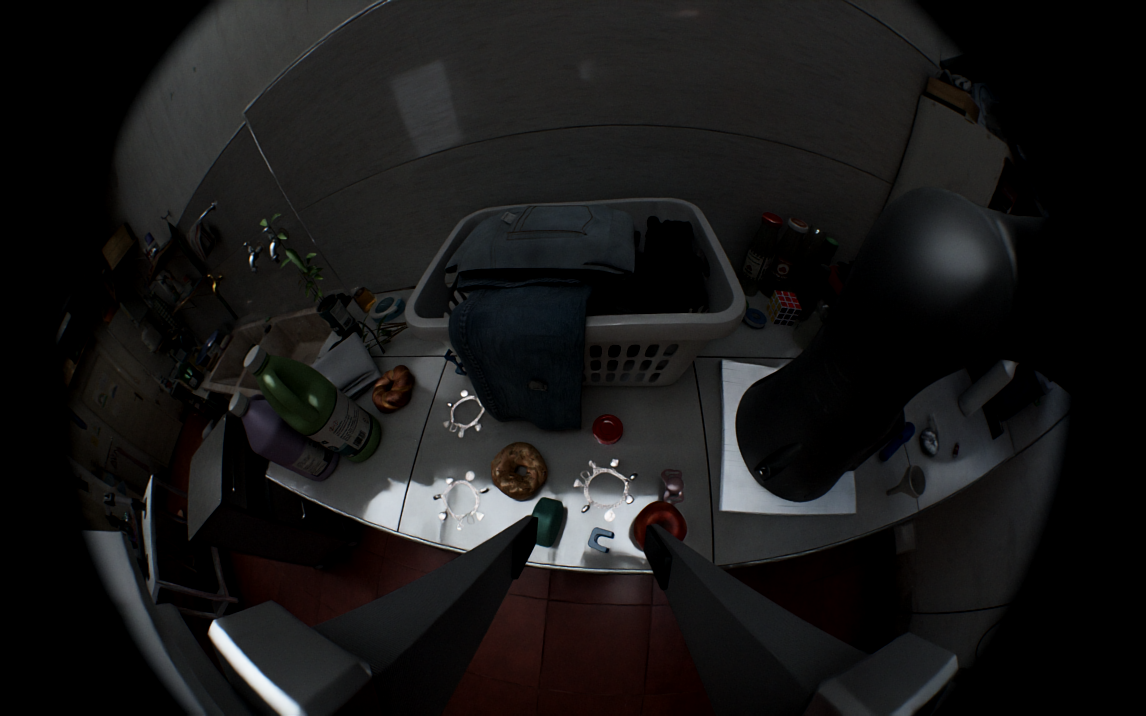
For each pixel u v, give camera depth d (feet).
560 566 1.208
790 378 1.076
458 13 0.758
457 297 2.407
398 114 1.264
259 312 3.373
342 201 1.770
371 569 3.671
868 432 0.690
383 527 1.365
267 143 1.138
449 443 1.641
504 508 1.398
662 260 1.378
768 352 1.726
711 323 1.024
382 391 1.798
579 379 1.271
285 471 1.601
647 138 1.401
